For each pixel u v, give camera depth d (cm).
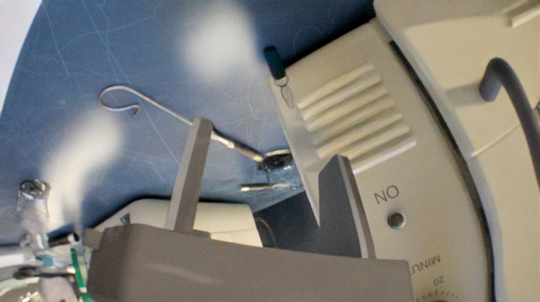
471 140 11.0
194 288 6.0
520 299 7.4
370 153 15.3
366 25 17.1
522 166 9.1
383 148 15.0
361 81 16.1
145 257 6.0
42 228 34.9
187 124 24.0
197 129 11.3
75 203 30.8
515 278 7.7
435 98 13.1
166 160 28.9
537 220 7.8
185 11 13.7
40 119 15.4
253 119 27.1
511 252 8.3
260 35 17.3
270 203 65.4
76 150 21.1
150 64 16.3
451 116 11.9
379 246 14.0
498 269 8.8
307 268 7.5
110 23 12.3
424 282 12.3
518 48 9.6
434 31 12.7
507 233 8.9
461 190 12.6
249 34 16.9
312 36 18.9
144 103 19.4
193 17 14.3
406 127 14.4
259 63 19.9
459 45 11.9
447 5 12.5
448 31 12.3
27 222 30.2
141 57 15.5
